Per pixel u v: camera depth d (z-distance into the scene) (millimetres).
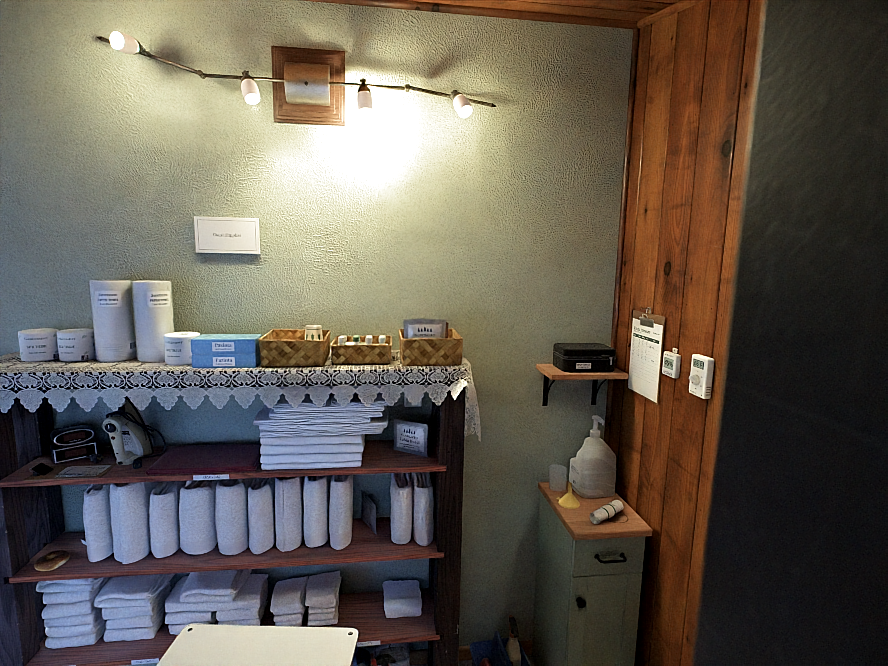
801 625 88
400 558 1880
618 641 1926
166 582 1956
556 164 2030
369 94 1768
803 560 87
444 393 1780
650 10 1809
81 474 1701
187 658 1177
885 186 73
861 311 77
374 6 1848
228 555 1854
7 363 1715
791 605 90
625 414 2090
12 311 1852
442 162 1971
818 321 84
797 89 88
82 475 1694
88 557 1784
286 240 1940
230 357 1702
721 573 108
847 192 79
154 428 1887
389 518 2138
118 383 1636
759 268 97
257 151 1876
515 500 2241
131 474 1724
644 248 1938
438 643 1952
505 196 2024
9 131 1760
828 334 82
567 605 1893
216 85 1823
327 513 1920
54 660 1795
